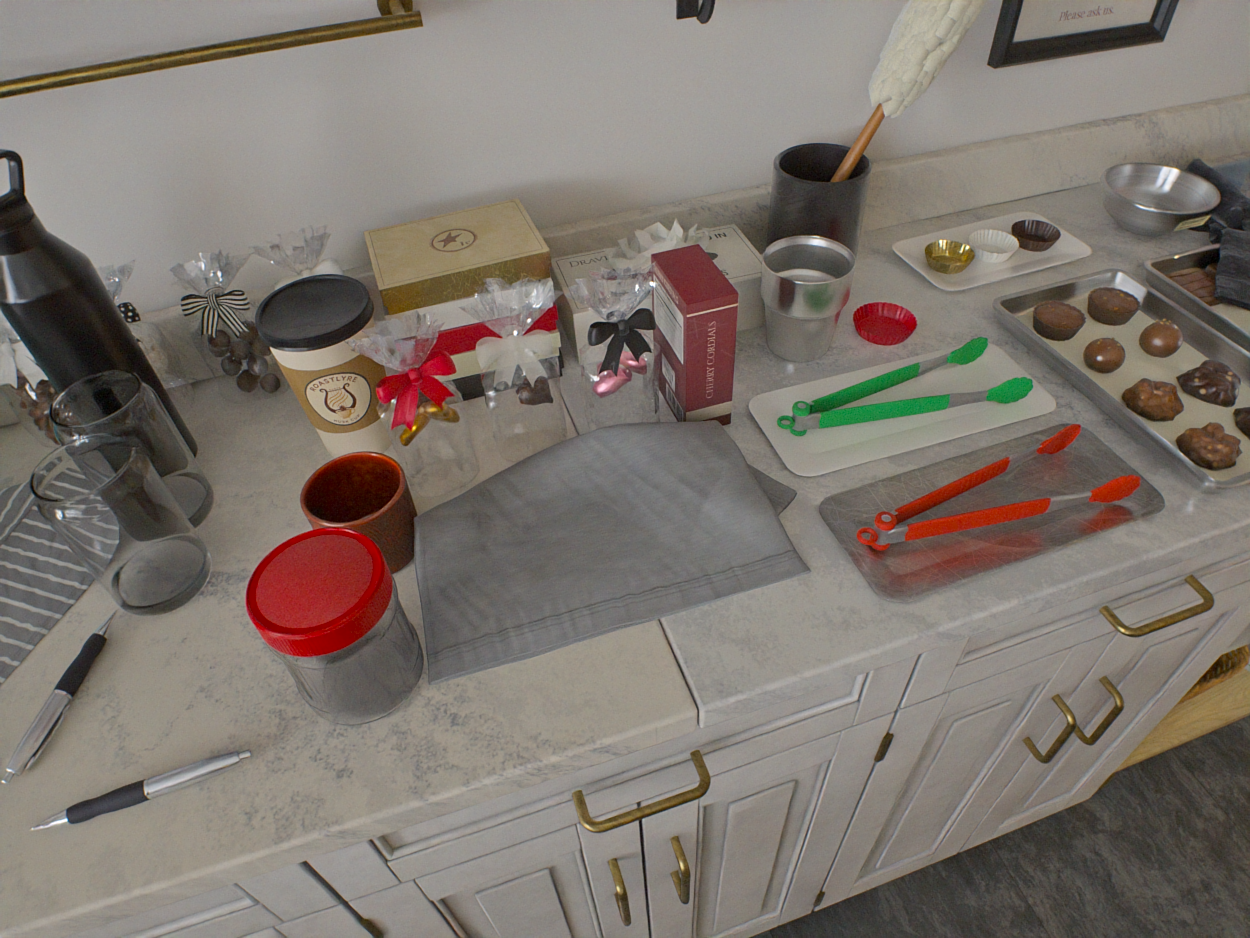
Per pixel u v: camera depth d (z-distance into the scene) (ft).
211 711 1.796
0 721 1.798
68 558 2.136
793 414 2.280
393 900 2.148
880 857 3.611
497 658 1.839
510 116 2.478
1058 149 3.167
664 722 1.733
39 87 1.856
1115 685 3.000
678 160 2.761
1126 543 2.006
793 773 2.459
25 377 2.333
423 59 2.288
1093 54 2.995
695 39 2.496
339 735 1.741
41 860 1.571
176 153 2.245
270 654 1.897
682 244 2.587
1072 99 3.108
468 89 2.384
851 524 2.083
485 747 1.707
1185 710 4.423
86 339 1.978
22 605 2.029
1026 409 2.344
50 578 2.089
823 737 2.336
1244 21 3.107
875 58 2.730
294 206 2.453
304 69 2.207
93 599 2.038
